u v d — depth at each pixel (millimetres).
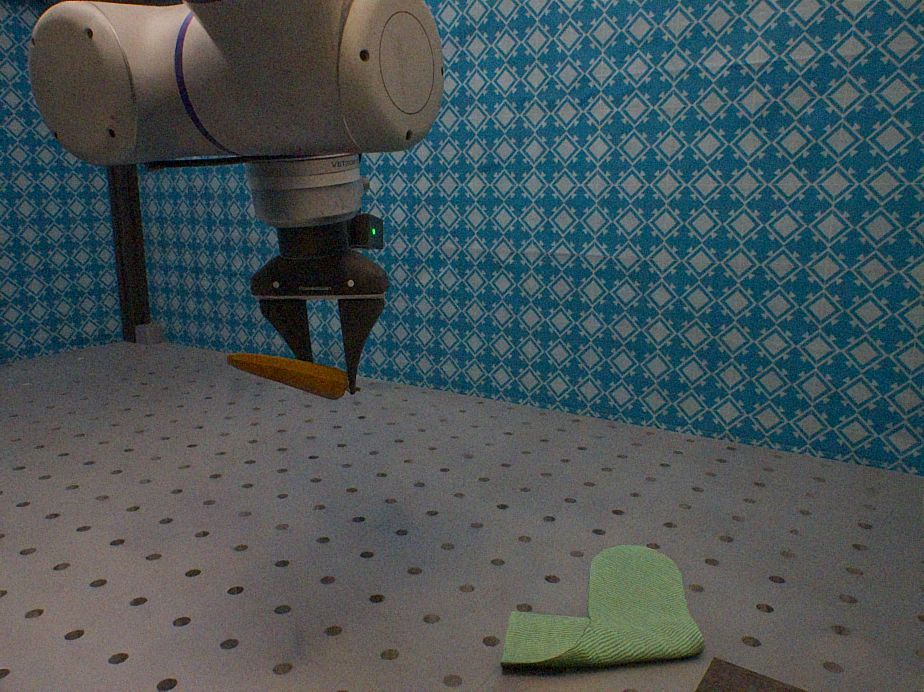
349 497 767
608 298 992
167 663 504
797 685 484
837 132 819
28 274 1360
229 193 1347
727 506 749
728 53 863
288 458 876
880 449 850
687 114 899
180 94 469
